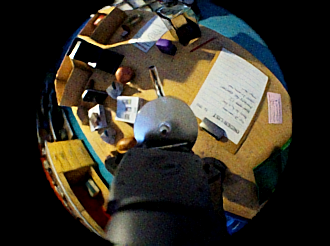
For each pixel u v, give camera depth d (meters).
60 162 1.210
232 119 0.357
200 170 0.126
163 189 0.091
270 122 0.302
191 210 0.069
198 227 0.053
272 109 0.297
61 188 0.942
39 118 1.671
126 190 0.087
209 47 0.377
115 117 0.490
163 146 0.205
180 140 0.201
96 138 0.595
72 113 2.139
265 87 0.303
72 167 1.325
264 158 0.312
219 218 0.122
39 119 1.658
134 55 0.497
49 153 1.105
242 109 0.342
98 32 0.466
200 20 1.138
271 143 0.301
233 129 0.356
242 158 0.347
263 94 0.309
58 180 0.955
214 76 0.374
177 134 0.200
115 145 0.541
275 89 0.287
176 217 0.055
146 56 0.474
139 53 0.487
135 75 0.494
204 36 0.380
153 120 0.199
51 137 1.508
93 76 0.609
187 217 0.058
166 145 0.204
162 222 0.050
